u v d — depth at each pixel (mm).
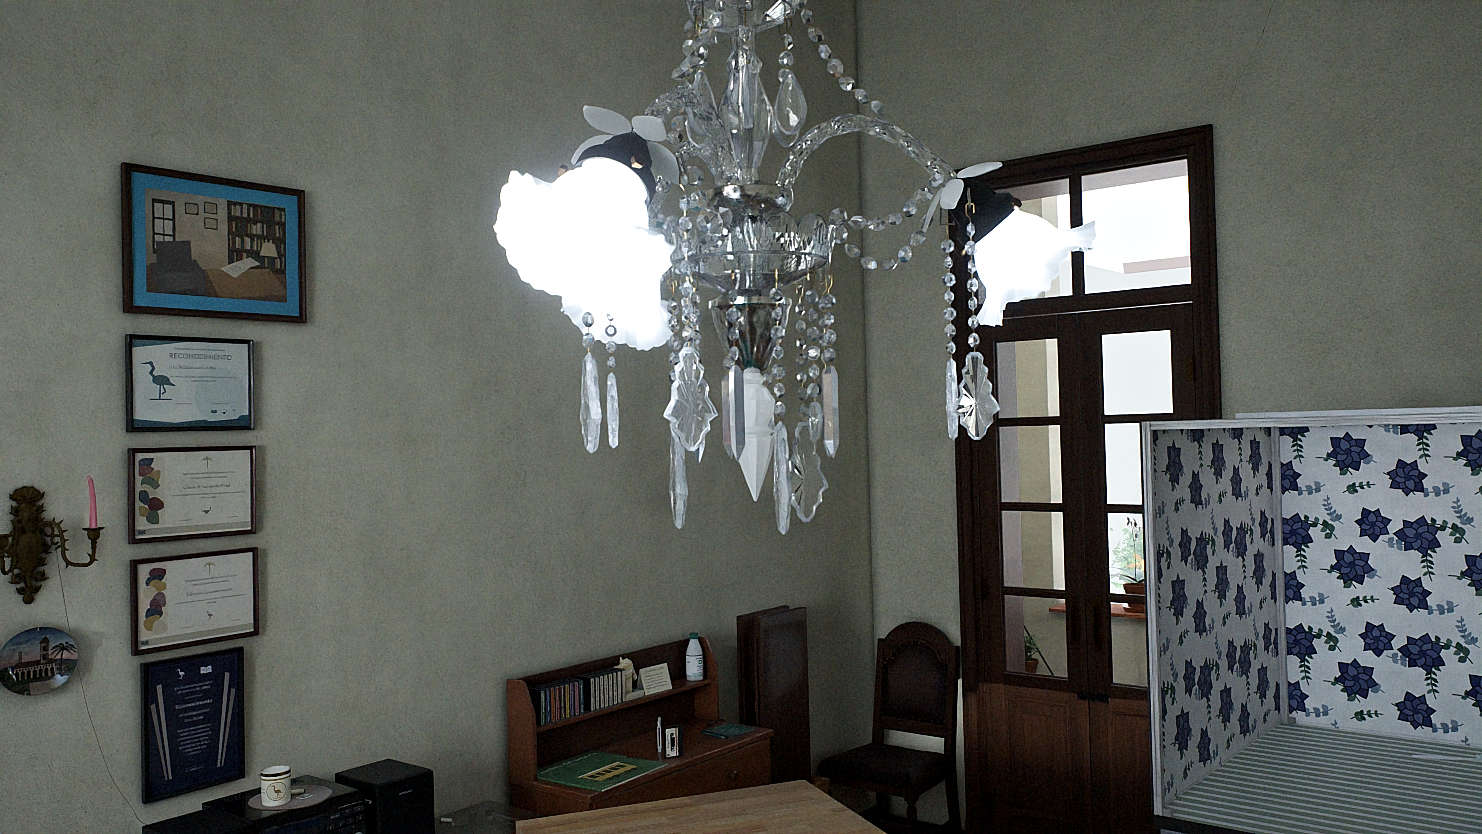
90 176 2771
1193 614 3065
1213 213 4409
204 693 2933
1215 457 3234
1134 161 4617
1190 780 3012
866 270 5392
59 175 2718
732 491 4609
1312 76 4218
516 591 3742
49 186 2700
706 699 4318
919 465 5228
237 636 3003
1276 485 3634
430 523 3493
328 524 3230
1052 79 4827
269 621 3088
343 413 3276
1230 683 3275
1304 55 4234
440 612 3512
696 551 4431
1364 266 4119
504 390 3728
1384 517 3459
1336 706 3546
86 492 2743
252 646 3049
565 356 3936
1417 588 3406
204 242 2966
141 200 2845
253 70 3097
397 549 3401
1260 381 4336
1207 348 4436
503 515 3710
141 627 2821
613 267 958
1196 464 3115
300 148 3197
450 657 3536
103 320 2784
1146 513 2823
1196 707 3062
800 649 4620
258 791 2926
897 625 5305
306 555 3176
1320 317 4208
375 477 3350
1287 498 3628
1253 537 3473
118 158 2822
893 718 5199
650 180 946
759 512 4740
